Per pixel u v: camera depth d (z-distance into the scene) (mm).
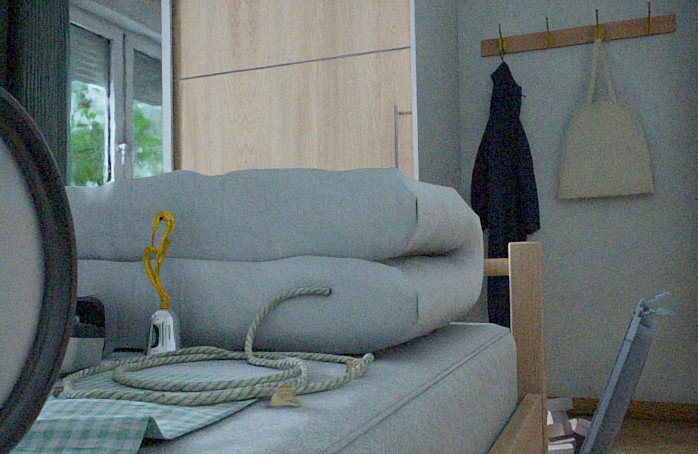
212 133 2816
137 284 850
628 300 2848
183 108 2874
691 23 2786
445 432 675
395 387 619
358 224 751
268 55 2727
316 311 760
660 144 2818
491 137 2977
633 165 2804
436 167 2688
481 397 852
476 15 3121
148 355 759
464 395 763
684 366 2763
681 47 2798
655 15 2838
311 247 774
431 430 627
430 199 809
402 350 825
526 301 1224
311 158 2643
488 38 3097
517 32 3049
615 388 1414
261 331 784
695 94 2774
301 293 758
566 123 2960
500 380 989
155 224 800
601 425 1423
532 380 1217
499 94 2996
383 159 2532
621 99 2879
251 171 804
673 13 2798
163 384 575
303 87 2665
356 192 752
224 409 498
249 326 789
